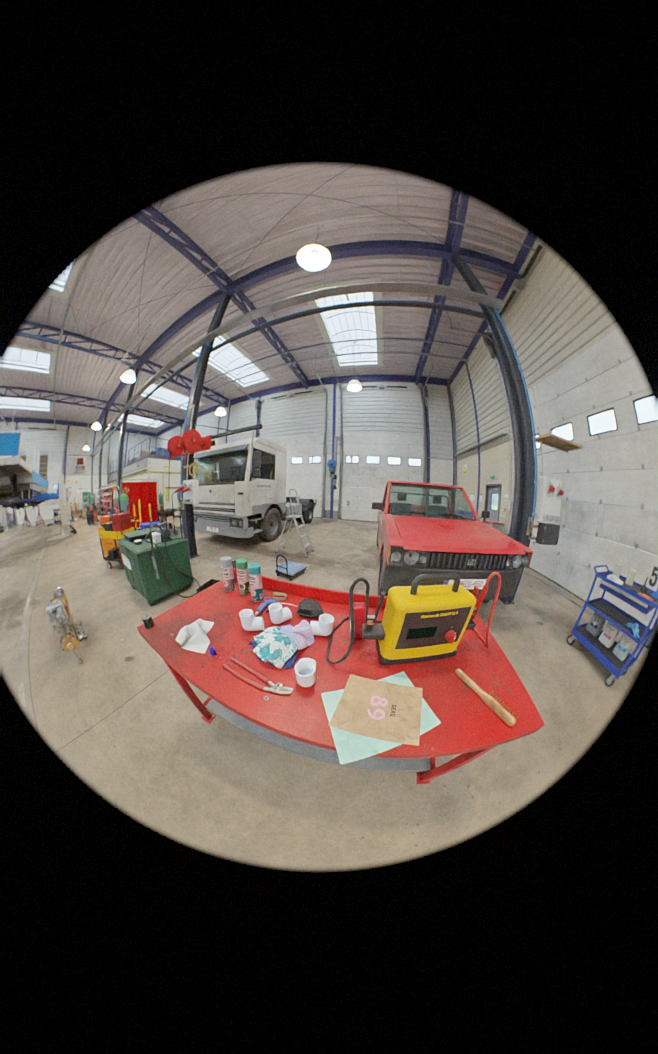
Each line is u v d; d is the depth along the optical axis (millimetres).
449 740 166
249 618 615
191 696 567
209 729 544
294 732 254
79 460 6344
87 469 7564
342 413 8764
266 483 4585
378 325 4378
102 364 2955
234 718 602
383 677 428
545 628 939
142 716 404
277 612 674
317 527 7320
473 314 1304
